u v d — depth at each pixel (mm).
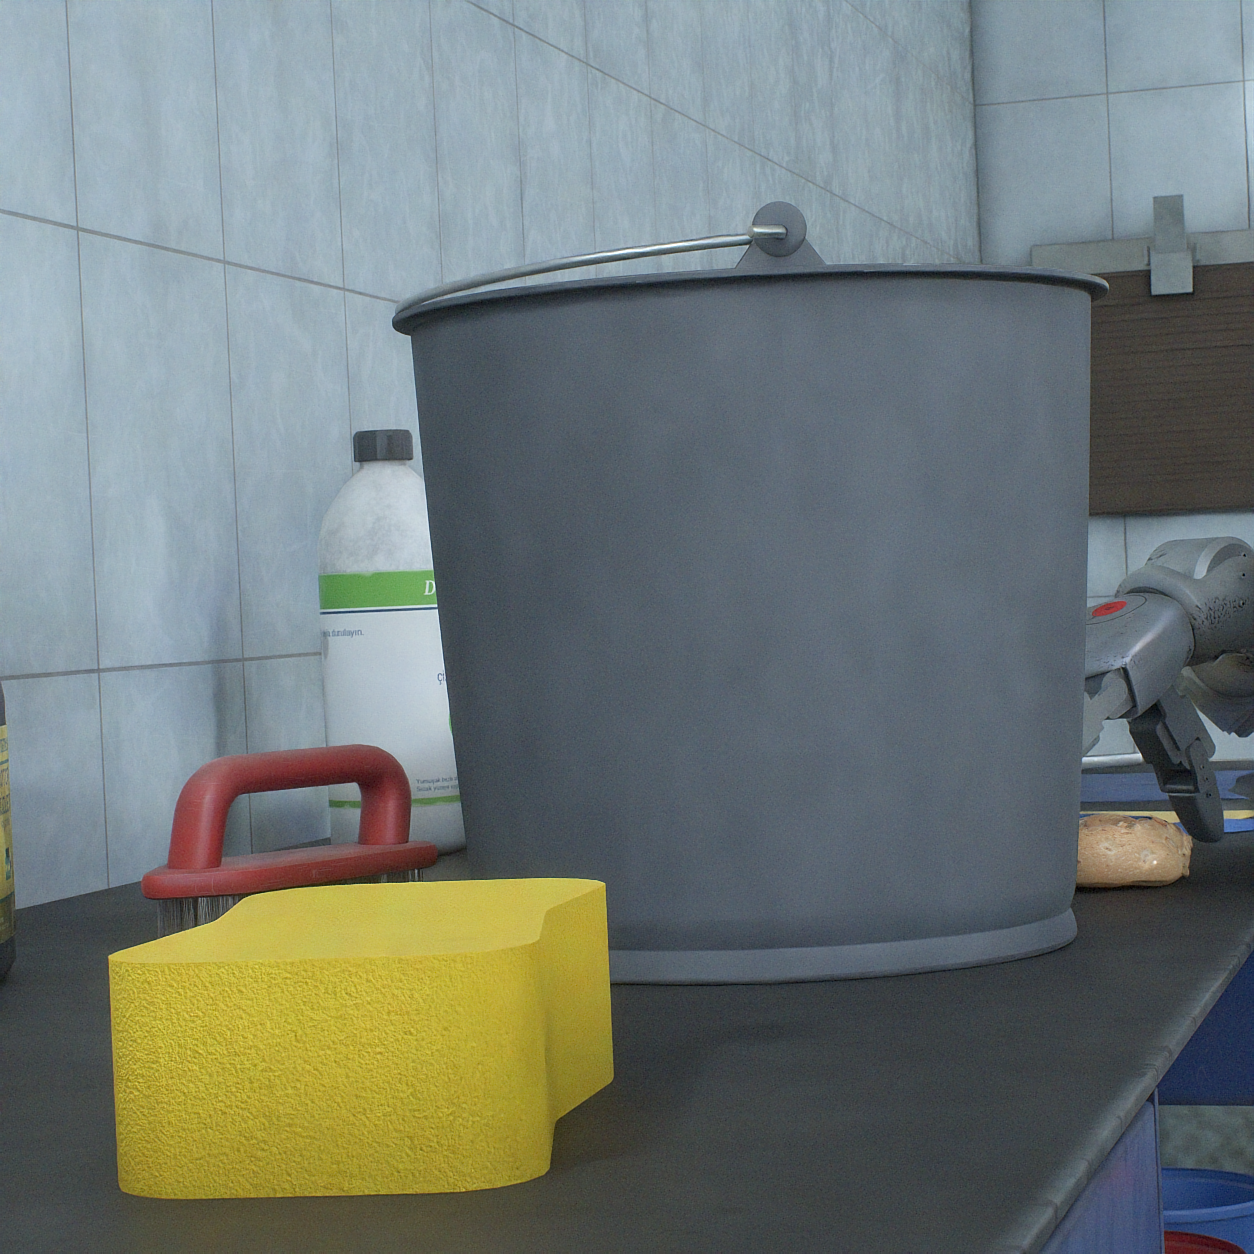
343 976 762
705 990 1128
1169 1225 3686
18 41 1651
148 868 1763
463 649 1204
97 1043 1060
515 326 1153
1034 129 4553
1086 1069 908
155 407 1796
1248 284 4435
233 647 1890
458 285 1165
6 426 1620
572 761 1156
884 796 1136
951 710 1145
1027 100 4555
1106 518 4536
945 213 4312
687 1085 911
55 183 1685
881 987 1115
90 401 1715
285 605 1972
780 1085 903
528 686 1167
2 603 1608
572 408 1140
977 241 4559
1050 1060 928
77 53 1718
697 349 1120
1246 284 4436
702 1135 825
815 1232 694
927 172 4191
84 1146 853
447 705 1795
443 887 940
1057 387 1181
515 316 1152
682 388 1122
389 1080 761
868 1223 702
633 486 1131
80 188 1714
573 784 1157
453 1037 760
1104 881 1415
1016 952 1174
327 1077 763
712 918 1138
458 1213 734
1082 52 4530
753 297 1117
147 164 1800
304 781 1375
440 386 1197
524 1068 771
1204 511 4494
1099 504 4504
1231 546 1521
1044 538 1176
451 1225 720
